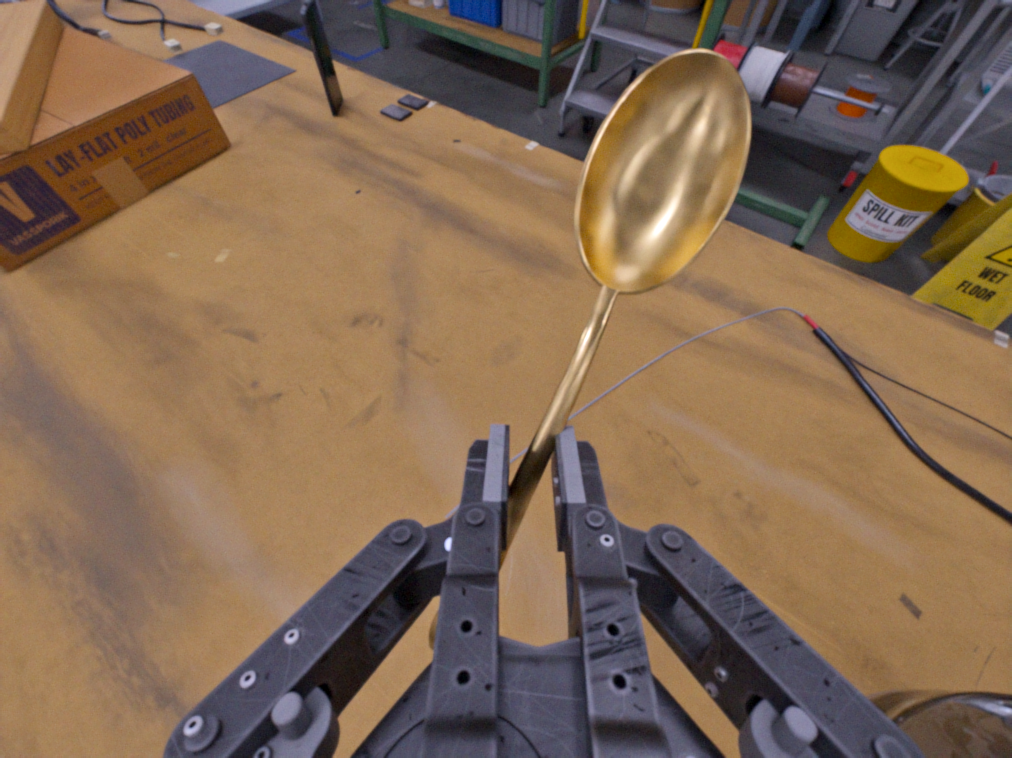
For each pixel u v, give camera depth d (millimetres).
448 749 66
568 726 76
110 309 559
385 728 76
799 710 77
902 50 2936
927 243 2017
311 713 83
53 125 583
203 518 417
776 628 89
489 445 139
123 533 407
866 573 402
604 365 525
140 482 436
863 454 468
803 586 395
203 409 482
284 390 498
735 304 585
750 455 464
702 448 468
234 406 485
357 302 574
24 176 563
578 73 2256
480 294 586
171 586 385
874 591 393
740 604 93
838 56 3147
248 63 948
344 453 457
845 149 2454
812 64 3064
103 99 623
